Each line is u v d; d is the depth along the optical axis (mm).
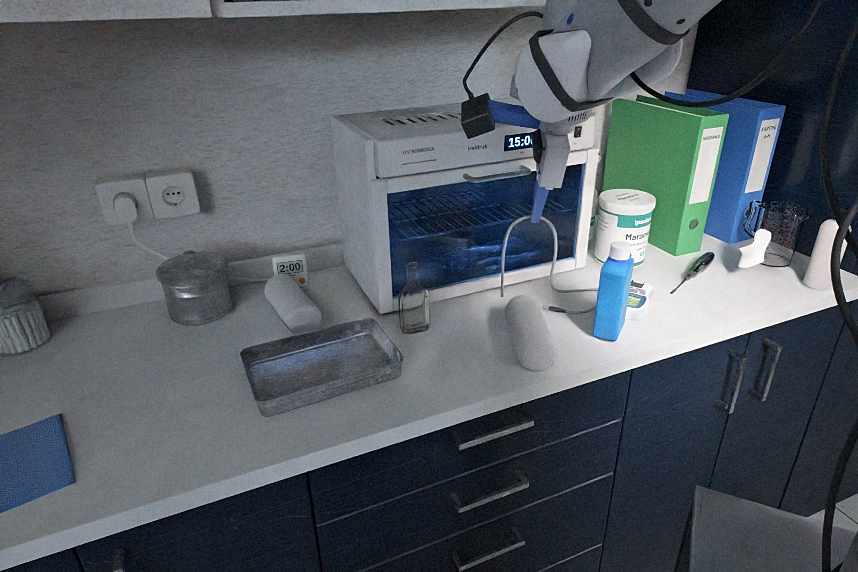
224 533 831
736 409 1258
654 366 1078
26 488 751
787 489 1523
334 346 1028
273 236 1275
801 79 1272
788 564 628
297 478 843
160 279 1071
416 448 915
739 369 1139
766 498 1496
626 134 1416
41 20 702
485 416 949
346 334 1047
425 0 892
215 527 820
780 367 1259
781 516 683
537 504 1106
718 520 679
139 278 1197
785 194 1357
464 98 1322
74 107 1031
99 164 1083
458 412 881
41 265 1114
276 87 1151
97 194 1064
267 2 807
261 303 1183
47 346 1055
